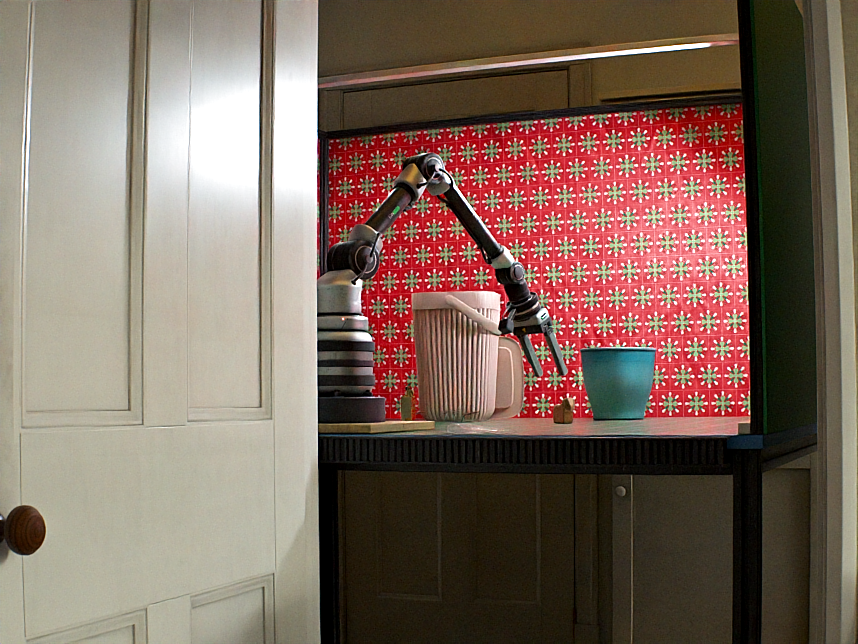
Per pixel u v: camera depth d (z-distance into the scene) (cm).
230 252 182.4
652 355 302.5
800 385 226.9
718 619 373.9
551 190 343.1
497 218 348.8
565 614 421.8
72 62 146.3
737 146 324.0
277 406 192.4
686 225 328.3
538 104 433.9
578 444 199.9
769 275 197.0
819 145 172.5
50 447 139.0
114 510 150.5
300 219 201.7
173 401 164.4
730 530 374.1
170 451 163.2
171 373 164.1
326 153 368.6
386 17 457.0
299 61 202.4
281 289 194.8
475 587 435.0
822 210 171.9
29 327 138.0
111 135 154.1
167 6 164.5
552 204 342.8
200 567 169.1
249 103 188.7
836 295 169.9
